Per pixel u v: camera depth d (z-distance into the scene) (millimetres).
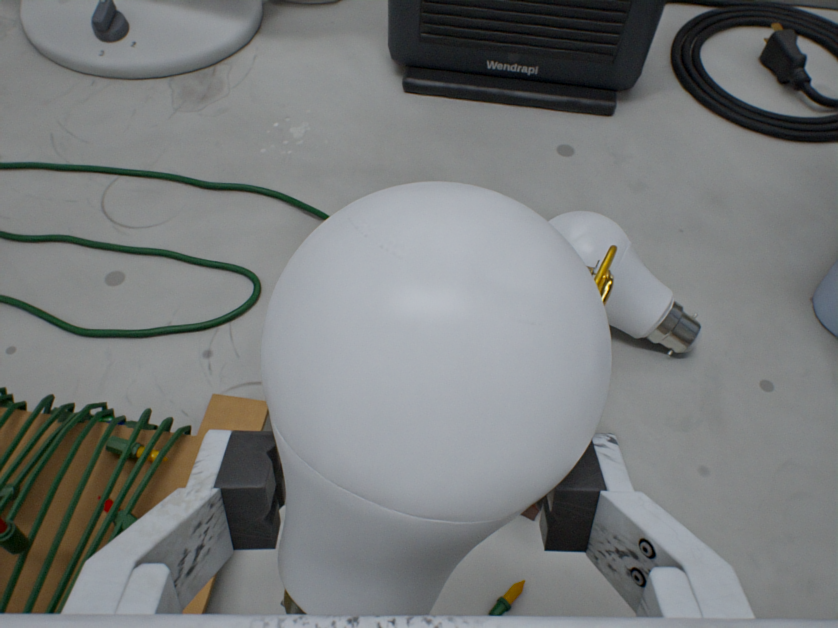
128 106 500
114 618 94
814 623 95
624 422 370
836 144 503
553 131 501
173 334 392
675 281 426
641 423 370
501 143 492
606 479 127
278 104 508
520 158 484
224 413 345
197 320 398
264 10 574
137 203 447
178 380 375
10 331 389
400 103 513
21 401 343
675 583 107
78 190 452
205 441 134
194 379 376
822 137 499
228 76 524
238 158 474
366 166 474
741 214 460
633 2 453
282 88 518
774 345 402
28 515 309
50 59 525
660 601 105
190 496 122
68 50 510
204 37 522
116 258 421
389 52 548
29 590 289
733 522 341
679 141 500
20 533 273
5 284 407
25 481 319
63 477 307
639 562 120
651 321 376
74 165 459
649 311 374
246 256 426
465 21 476
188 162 470
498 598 313
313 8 578
